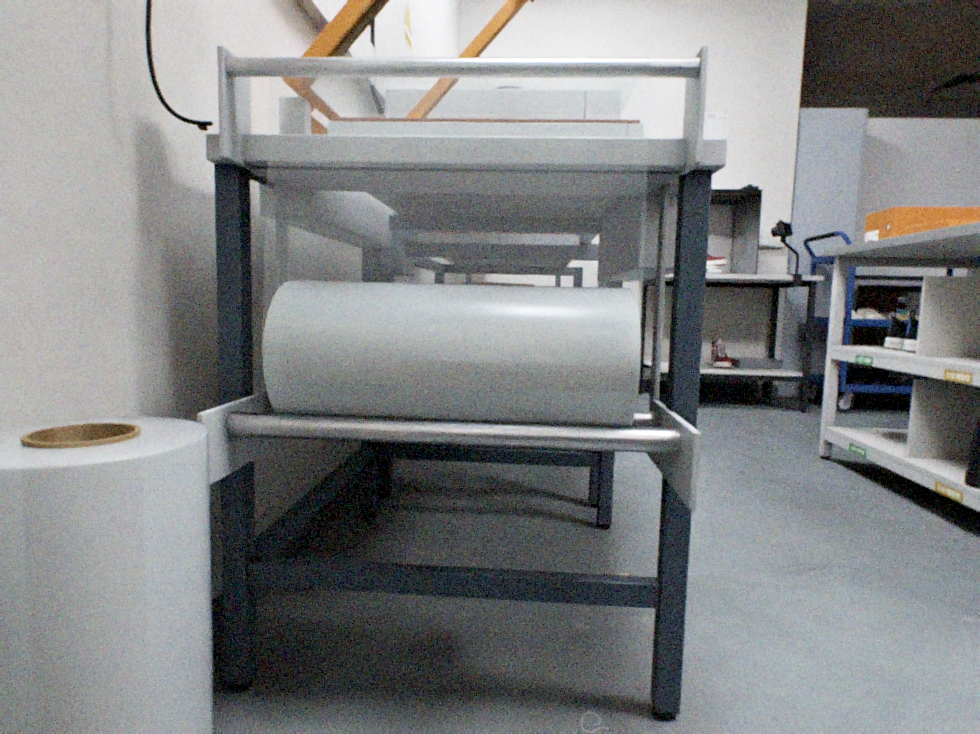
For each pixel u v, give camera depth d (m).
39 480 0.431
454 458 1.590
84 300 0.690
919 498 1.914
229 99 0.760
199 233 0.923
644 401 3.681
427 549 1.426
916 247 1.914
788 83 3.792
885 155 4.087
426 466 2.132
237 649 0.889
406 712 0.864
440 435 0.760
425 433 0.761
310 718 0.847
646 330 3.998
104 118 0.713
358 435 0.768
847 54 4.884
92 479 0.446
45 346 0.637
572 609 1.165
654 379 0.912
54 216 0.644
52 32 0.634
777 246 3.858
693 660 1.009
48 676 0.446
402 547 1.434
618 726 0.847
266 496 1.193
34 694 0.445
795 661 1.014
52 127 0.637
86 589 0.450
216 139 0.798
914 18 4.270
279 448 1.248
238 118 0.785
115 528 0.458
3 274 0.584
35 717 0.447
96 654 0.458
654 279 3.565
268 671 0.950
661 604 0.842
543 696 0.907
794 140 3.823
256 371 1.131
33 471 0.430
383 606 1.158
